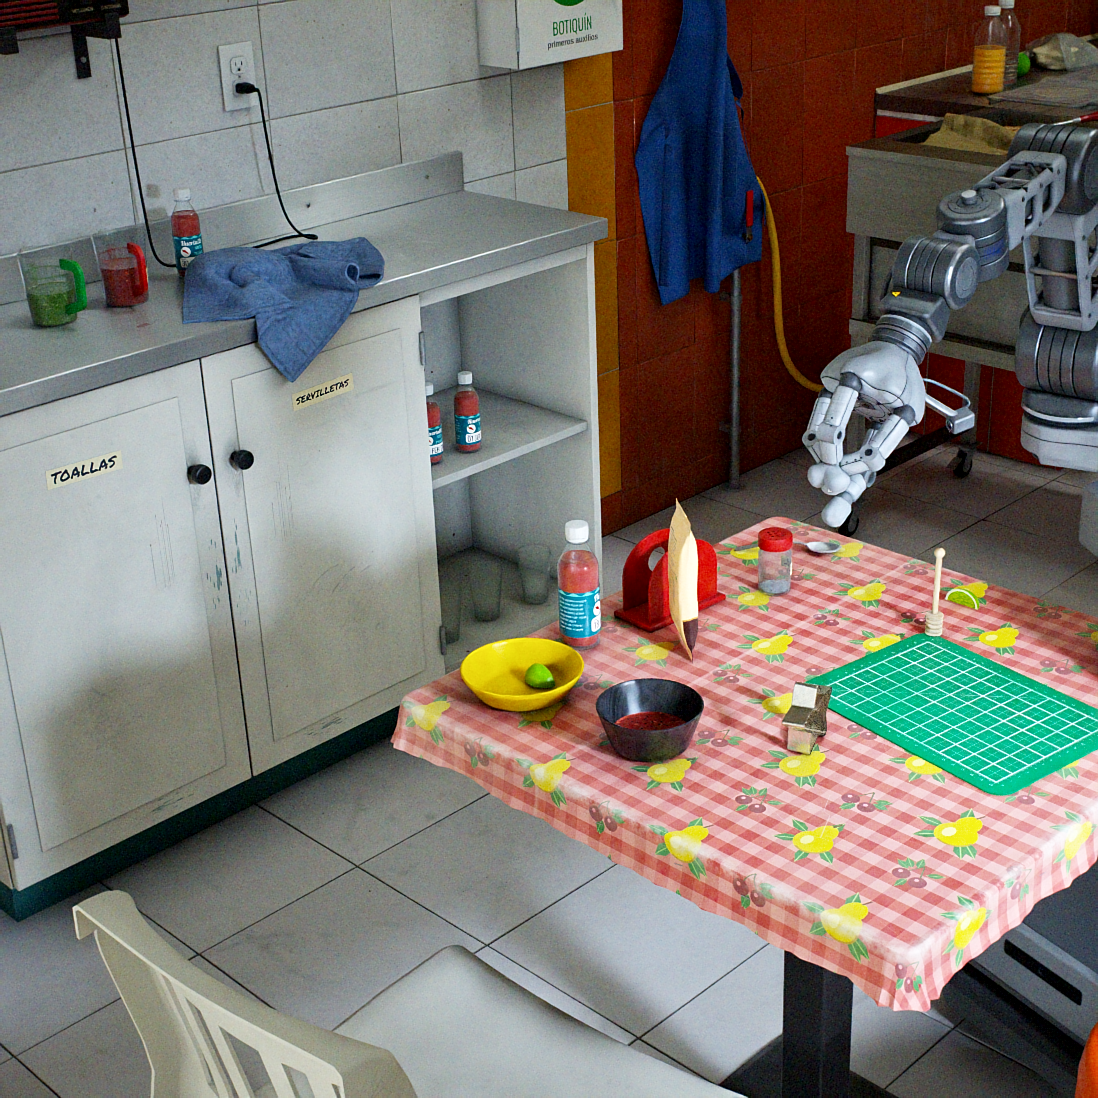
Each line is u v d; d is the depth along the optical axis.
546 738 1.885
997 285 3.682
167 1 2.991
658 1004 2.625
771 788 1.777
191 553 2.830
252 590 2.945
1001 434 4.574
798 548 2.311
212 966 2.749
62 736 2.747
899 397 1.739
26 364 2.607
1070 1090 2.354
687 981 2.672
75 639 2.715
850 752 1.836
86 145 2.956
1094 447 2.146
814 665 2.013
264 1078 2.508
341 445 2.996
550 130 3.722
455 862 2.985
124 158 3.014
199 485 2.808
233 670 2.963
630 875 2.931
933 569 2.236
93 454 2.647
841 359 1.782
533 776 1.833
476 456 3.330
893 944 1.538
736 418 4.373
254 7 3.117
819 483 1.769
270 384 2.851
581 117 3.778
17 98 2.845
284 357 2.833
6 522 2.572
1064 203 1.963
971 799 1.745
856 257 3.891
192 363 2.734
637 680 1.889
